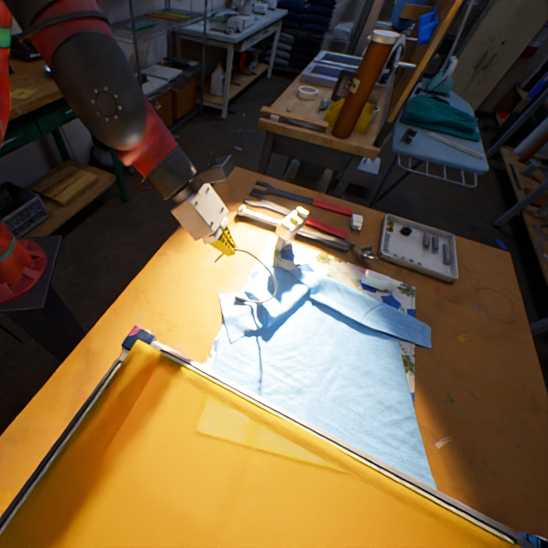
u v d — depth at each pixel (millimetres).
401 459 475
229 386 447
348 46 3564
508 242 2119
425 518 353
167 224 2077
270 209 878
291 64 4003
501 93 3526
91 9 261
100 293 1674
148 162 431
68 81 280
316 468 382
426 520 352
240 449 392
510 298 704
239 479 372
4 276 593
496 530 352
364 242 808
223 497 361
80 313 1585
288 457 388
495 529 356
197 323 622
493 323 656
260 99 3643
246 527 344
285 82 4082
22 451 461
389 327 630
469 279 737
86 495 357
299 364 570
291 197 914
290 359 576
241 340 598
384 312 649
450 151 1135
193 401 428
